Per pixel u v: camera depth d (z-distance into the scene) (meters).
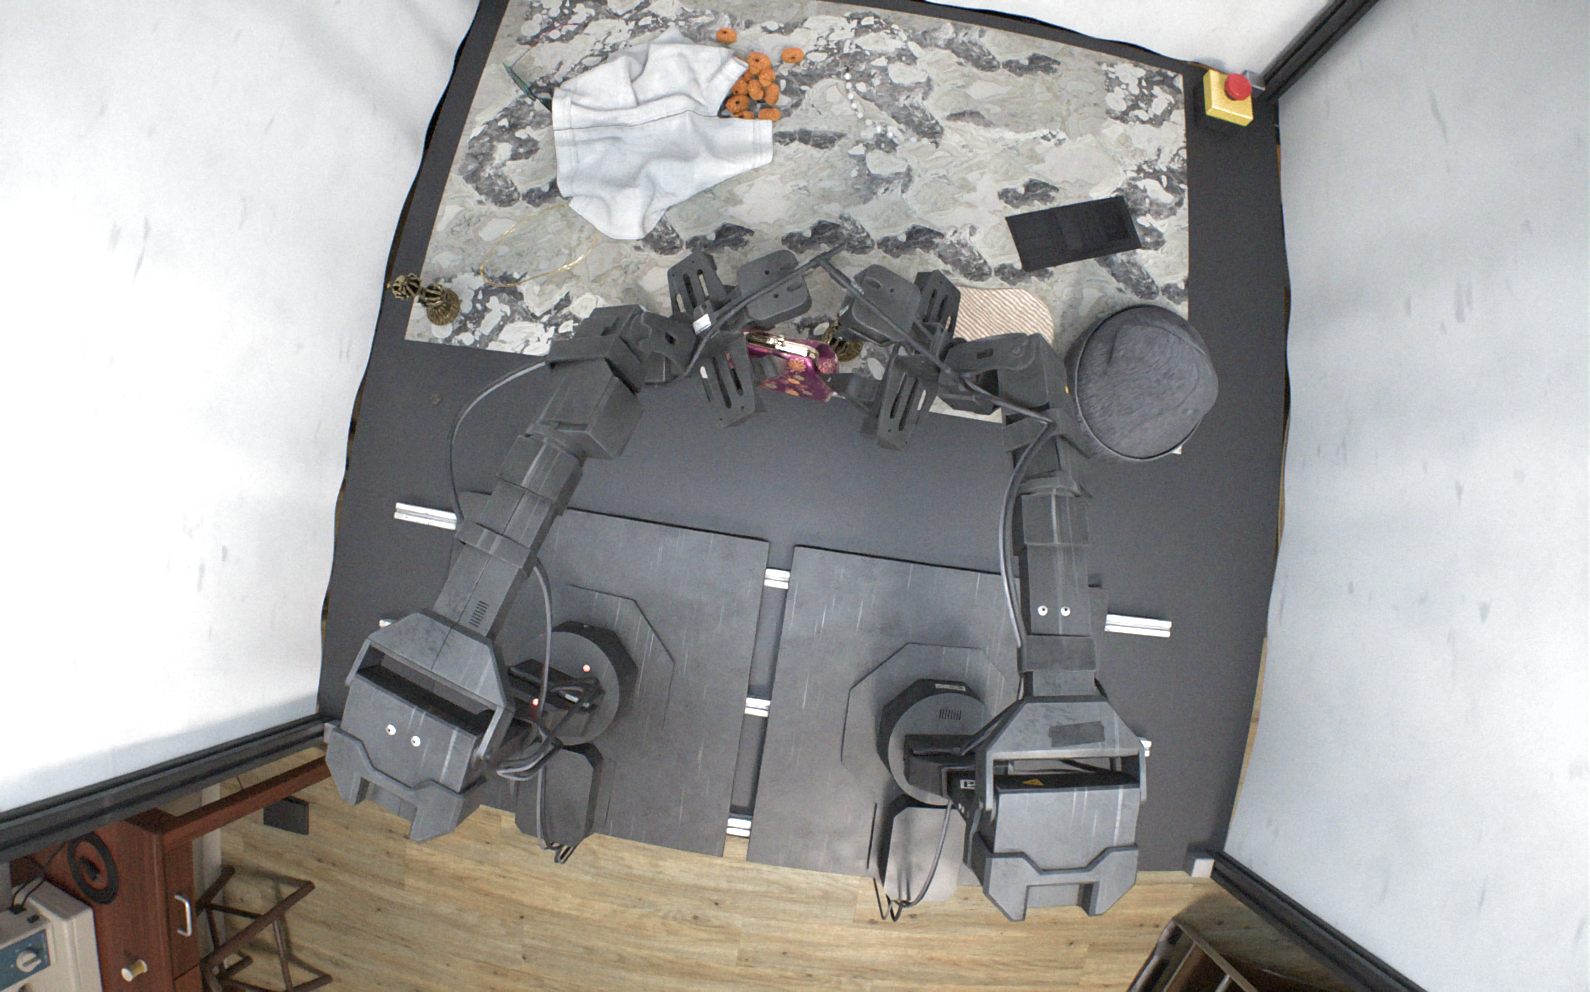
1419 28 0.608
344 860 1.677
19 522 0.404
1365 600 0.675
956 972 1.643
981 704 0.746
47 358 0.417
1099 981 1.632
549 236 0.915
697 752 0.823
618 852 1.685
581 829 0.761
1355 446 0.733
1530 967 0.349
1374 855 0.570
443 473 0.885
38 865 0.948
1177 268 0.906
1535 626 0.440
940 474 0.881
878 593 0.841
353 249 0.831
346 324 0.838
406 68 0.840
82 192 0.417
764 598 0.867
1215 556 0.867
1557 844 0.366
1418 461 0.622
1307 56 0.810
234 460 0.668
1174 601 0.862
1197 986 1.473
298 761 1.706
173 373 0.565
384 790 0.405
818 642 0.835
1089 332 0.834
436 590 0.870
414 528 0.878
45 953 0.825
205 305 0.588
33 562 0.417
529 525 0.460
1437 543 0.583
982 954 1.648
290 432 0.766
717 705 0.828
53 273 0.406
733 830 0.818
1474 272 0.548
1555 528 0.438
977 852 0.405
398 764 0.392
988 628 0.835
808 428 0.887
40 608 0.424
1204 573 0.865
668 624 0.838
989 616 0.837
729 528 0.876
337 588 0.870
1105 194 0.917
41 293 0.399
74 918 0.888
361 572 0.872
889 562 0.844
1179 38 0.897
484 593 0.439
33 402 0.407
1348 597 0.705
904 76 0.936
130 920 0.946
